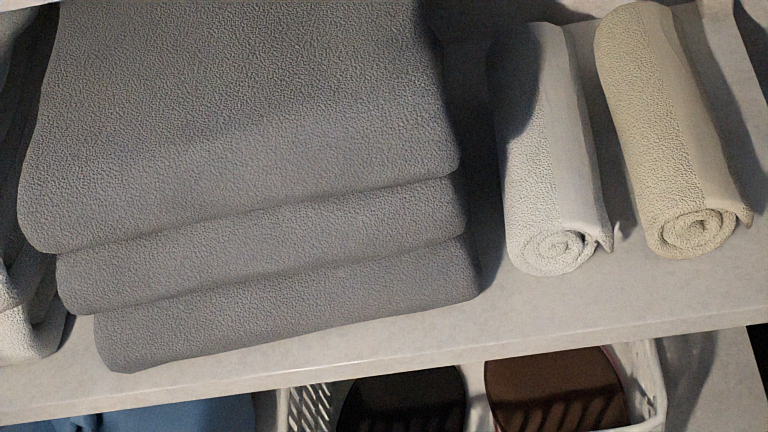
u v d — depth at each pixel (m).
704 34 0.999
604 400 1.151
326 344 0.846
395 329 0.842
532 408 1.148
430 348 0.822
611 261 0.843
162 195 0.736
